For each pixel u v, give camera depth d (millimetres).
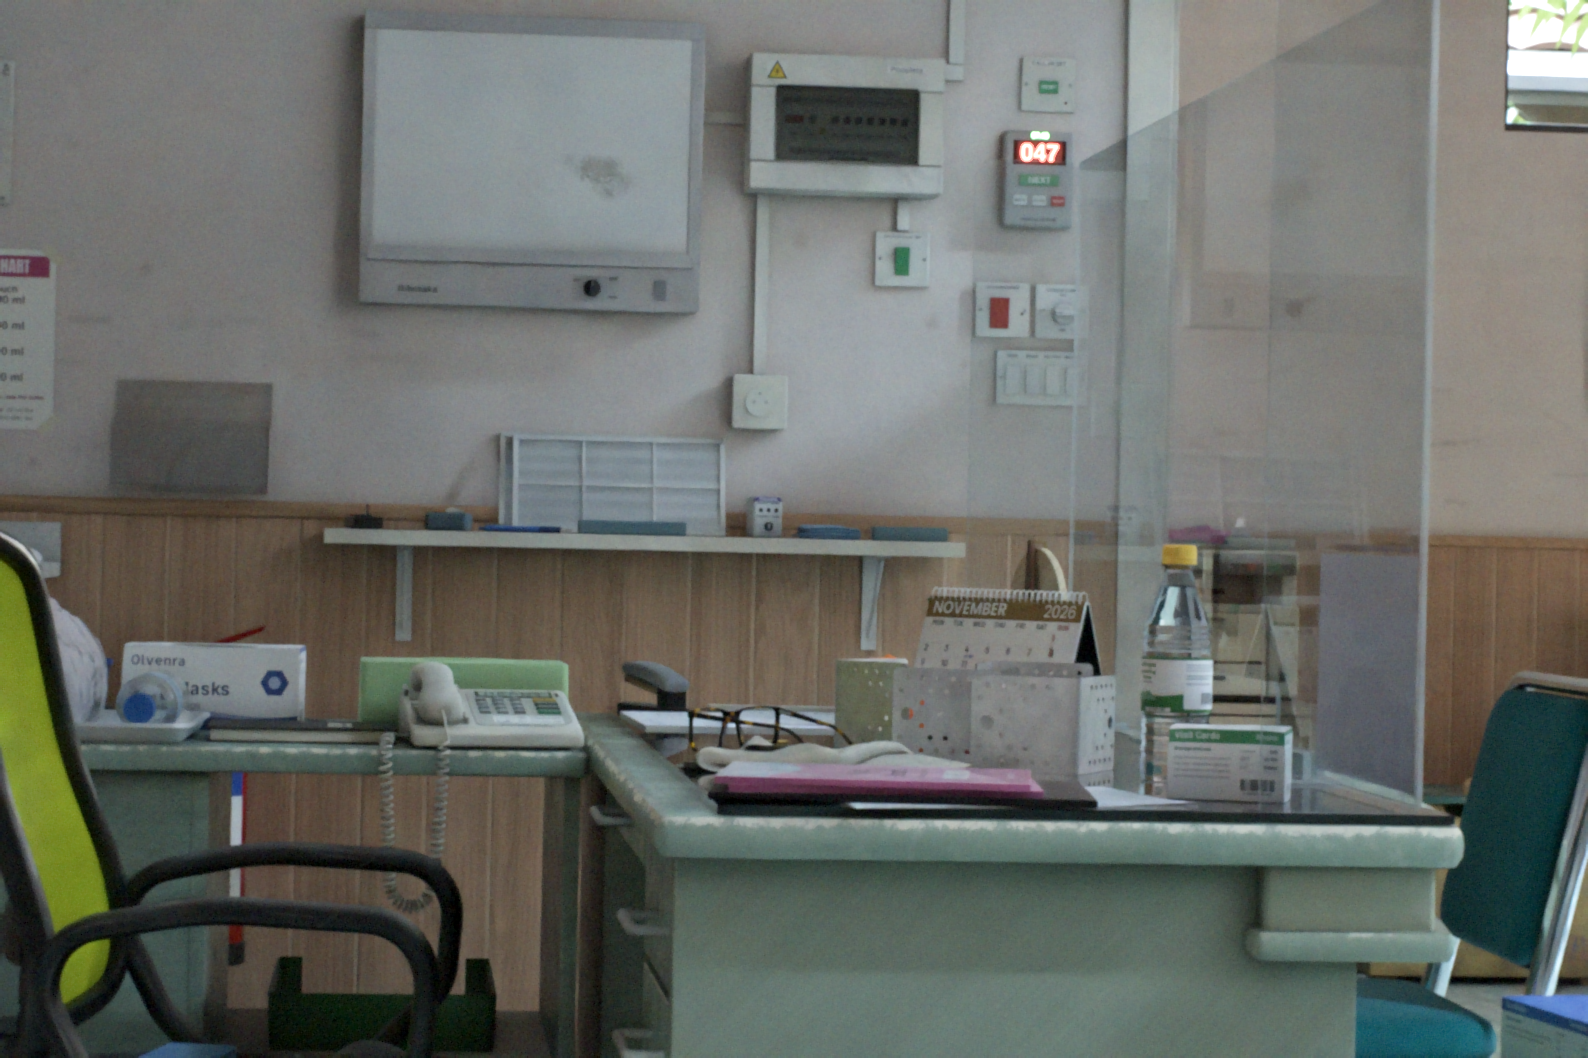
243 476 5689
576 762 3854
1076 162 5678
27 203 5507
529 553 5577
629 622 5594
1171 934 2961
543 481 5551
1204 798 3055
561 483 5551
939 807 2903
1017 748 3369
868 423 5642
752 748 3388
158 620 5517
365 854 3655
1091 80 5681
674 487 5569
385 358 5564
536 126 5531
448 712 3849
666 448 5592
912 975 2938
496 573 5574
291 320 5549
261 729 3888
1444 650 8447
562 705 3976
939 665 3980
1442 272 8458
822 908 2931
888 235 5637
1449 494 8458
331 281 5555
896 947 2937
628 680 4393
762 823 2883
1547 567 8473
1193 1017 2963
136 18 5525
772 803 2911
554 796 4107
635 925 3051
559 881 3934
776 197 5628
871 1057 2935
